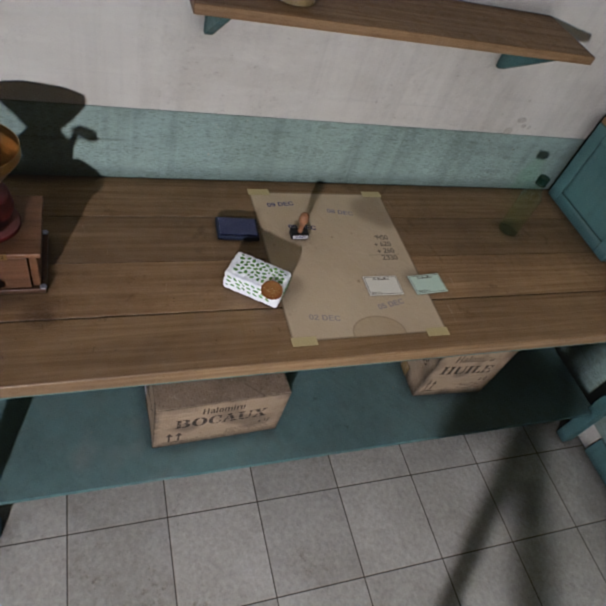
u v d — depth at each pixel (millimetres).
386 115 1468
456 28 1142
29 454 1580
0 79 1147
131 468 1624
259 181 1531
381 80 1378
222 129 1375
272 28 1204
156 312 1168
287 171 1535
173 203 1393
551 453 2292
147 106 1277
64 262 1194
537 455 2269
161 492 1816
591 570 2004
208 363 1119
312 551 1812
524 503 2113
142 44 1162
